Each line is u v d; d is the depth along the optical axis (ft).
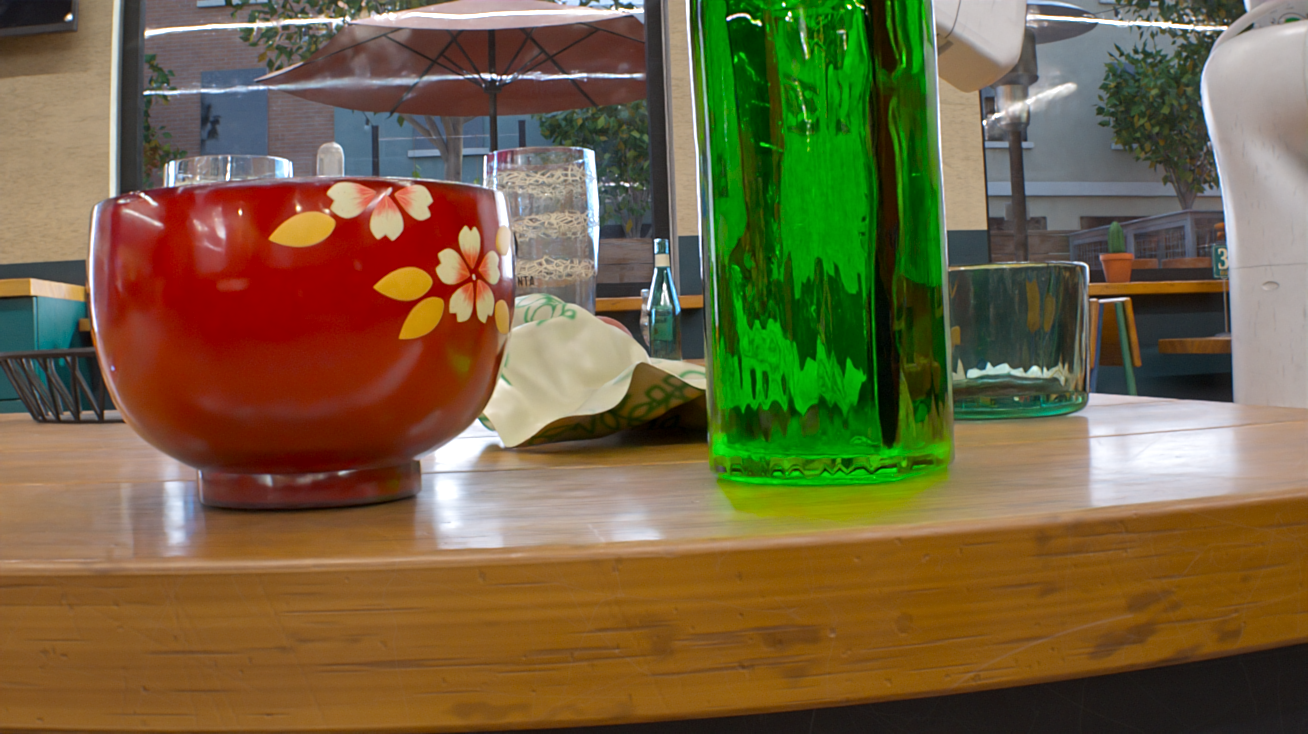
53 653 0.735
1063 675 0.818
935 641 0.805
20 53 9.566
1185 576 0.828
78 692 0.737
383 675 0.762
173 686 0.745
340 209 0.910
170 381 0.914
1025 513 0.823
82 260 9.632
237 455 0.948
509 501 1.020
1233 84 2.462
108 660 0.740
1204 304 10.808
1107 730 0.986
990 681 0.810
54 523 0.913
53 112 9.604
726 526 0.837
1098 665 0.819
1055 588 0.816
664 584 0.784
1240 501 0.836
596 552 0.781
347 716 0.759
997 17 1.931
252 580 0.752
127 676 0.741
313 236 0.901
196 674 0.747
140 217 0.911
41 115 9.591
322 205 0.905
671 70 10.233
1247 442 1.196
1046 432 1.467
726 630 0.788
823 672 0.796
